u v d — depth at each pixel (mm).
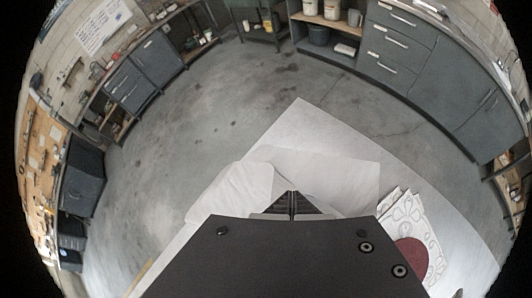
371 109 1215
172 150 1429
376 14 713
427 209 177
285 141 286
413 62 778
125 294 703
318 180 245
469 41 296
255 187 256
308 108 307
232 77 1707
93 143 1292
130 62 1254
